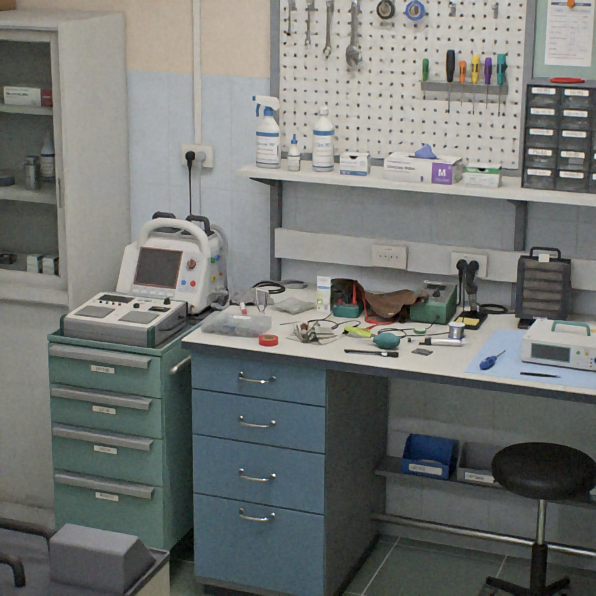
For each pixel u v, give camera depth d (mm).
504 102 4432
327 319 4429
